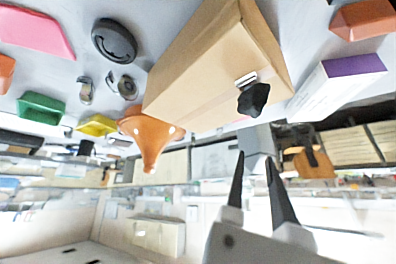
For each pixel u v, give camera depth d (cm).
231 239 7.8
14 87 51.3
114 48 34.7
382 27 27.1
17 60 41.2
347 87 40.4
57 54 37.7
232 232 8.2
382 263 183.3
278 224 10.8
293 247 7.8
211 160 301.8
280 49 35.6
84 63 41.4
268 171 14.3
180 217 363.3
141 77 46.1
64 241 508.1
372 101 186.1
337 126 244.9
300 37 34.3
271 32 32.6
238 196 11.5
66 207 527.3
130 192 471.8
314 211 229.9
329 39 34.9
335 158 189.7
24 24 31.4
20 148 258.1
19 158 125.5
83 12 30.2
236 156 273.9
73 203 544.9
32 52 38.8
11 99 57.6
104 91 52.3
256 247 7.7
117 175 486.3
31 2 29.0
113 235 488.2
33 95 52.2
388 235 187.5
